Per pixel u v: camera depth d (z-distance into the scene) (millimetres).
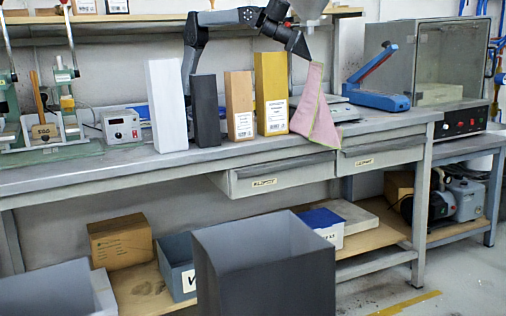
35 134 1701
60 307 270
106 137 1485
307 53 1508
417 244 1992
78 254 2102
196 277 301
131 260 1947
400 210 2294
